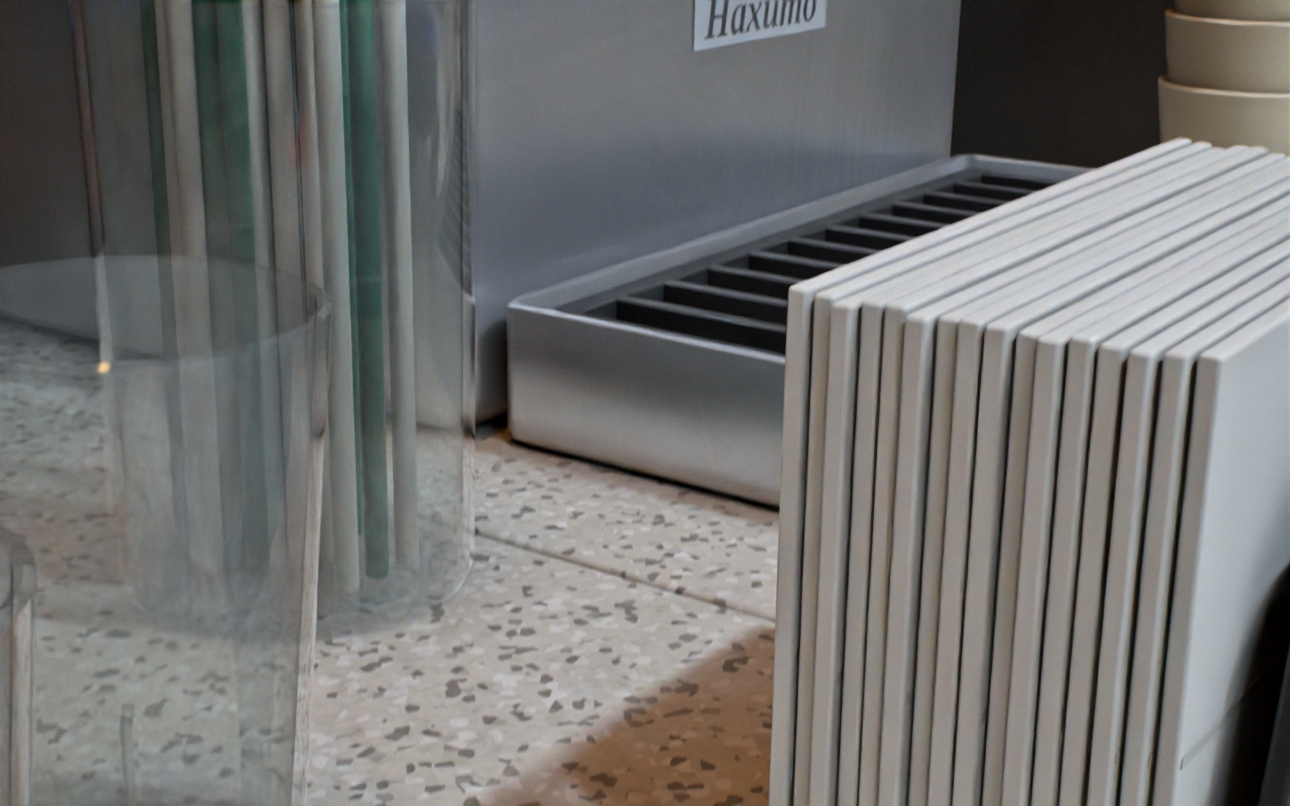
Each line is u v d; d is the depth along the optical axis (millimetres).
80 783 395
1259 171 378
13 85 676
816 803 303
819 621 294
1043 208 342
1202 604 266
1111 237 324
